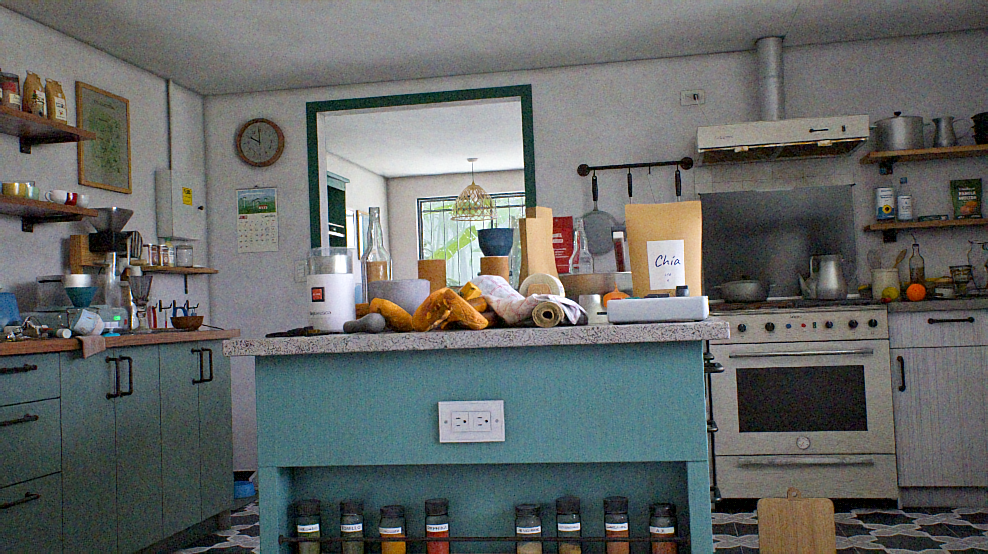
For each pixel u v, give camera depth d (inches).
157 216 194.19
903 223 184.65
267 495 69.86
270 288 212.54
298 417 69.64
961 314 165.80
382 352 68.71
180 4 154.17
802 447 167.41
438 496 71.10
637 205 76.31
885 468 165.09
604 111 201.04
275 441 69.89
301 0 154.27
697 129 179.04
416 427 68.12
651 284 74.65
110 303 177.14
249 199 213.86
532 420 66.71
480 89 205.51
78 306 139.22
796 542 119.79
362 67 196.86
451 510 70.90
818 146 180.22
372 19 165.43
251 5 155.83
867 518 160.99
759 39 200.17
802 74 194.41
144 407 145.10
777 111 186.67
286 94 213.28
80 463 129.19
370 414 68.72
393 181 355.72
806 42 192.26
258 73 198.51
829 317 167.61
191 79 201.42
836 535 150.24
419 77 206.97
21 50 156.38
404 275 353.89
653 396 65.34
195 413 160.28
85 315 134.86
